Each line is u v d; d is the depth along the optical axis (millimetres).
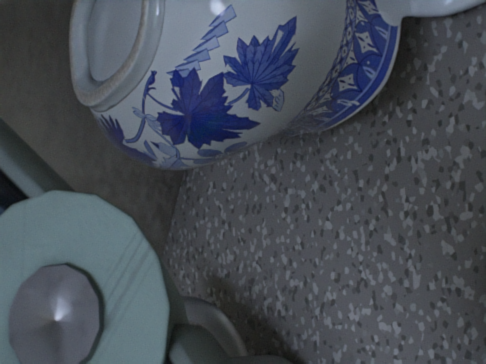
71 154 348
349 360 296
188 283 384
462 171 256
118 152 362
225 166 361
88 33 258
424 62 269
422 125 270
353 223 295
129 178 372
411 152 273
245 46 201
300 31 207
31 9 309
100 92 237
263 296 338
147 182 380
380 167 285
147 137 237
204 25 200
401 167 277
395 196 279
